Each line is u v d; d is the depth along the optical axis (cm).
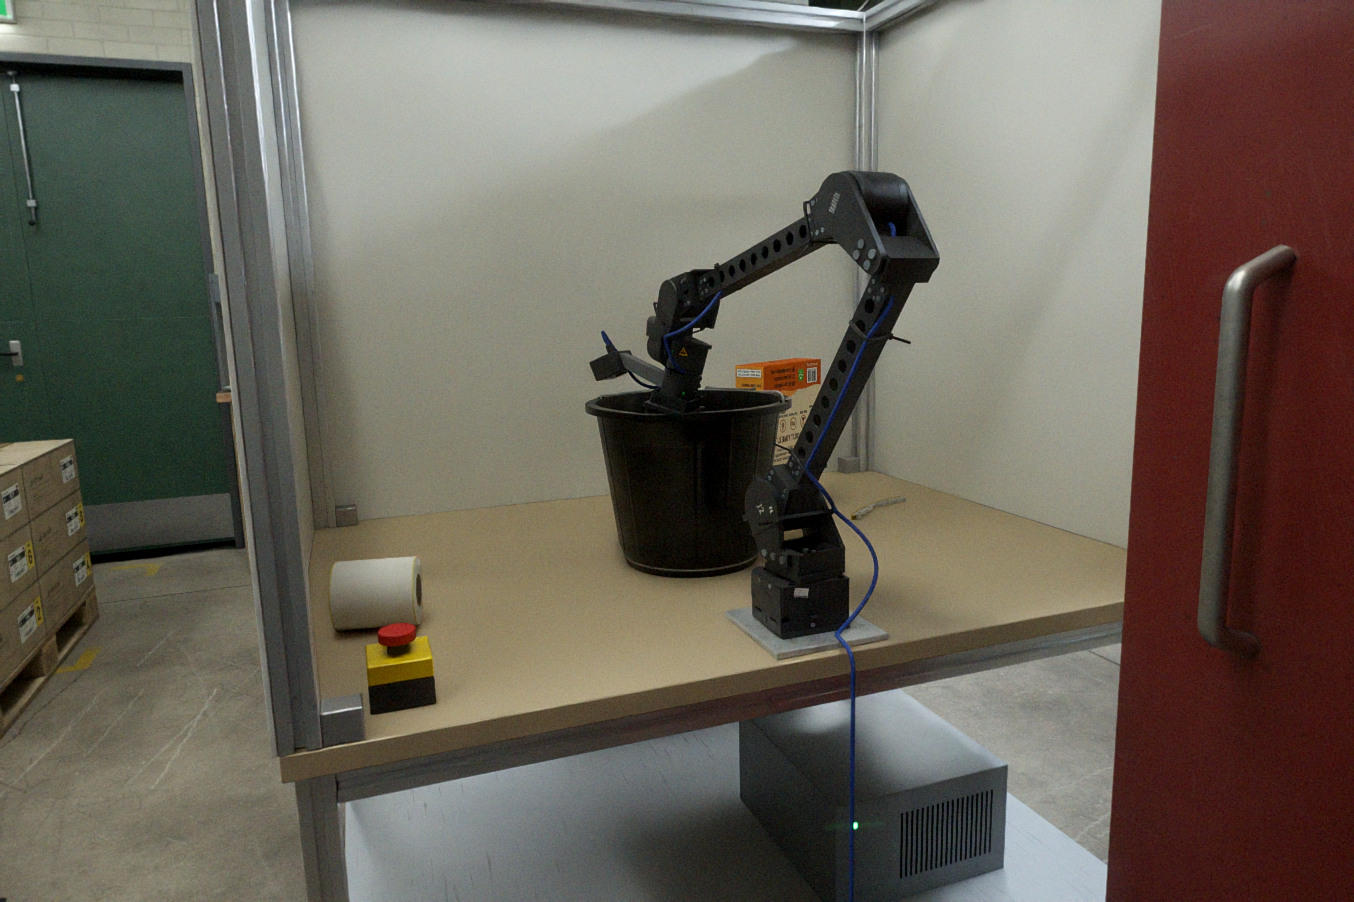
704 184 191.9
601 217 185.1
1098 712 255.1
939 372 186.4
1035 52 153.8
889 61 194.1
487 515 178.6
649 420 125.0
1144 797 92.2
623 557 147.0
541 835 164.7
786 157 197.7
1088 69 143.4
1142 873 93.2
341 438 173.6
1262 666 78.7
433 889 150.3
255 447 79.6
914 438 196.8
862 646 107.2
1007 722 250.6
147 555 446.3
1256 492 77.9
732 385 201.4
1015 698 265.2
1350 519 70.6
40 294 421.6
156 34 409.6
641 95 184.2
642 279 190.2
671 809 172.0
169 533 456.3
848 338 97.5
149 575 412.2
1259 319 76.3
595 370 135.6
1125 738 93.9
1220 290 79.5
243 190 77.0
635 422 128.3
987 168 167.6
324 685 100.1
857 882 141.1
